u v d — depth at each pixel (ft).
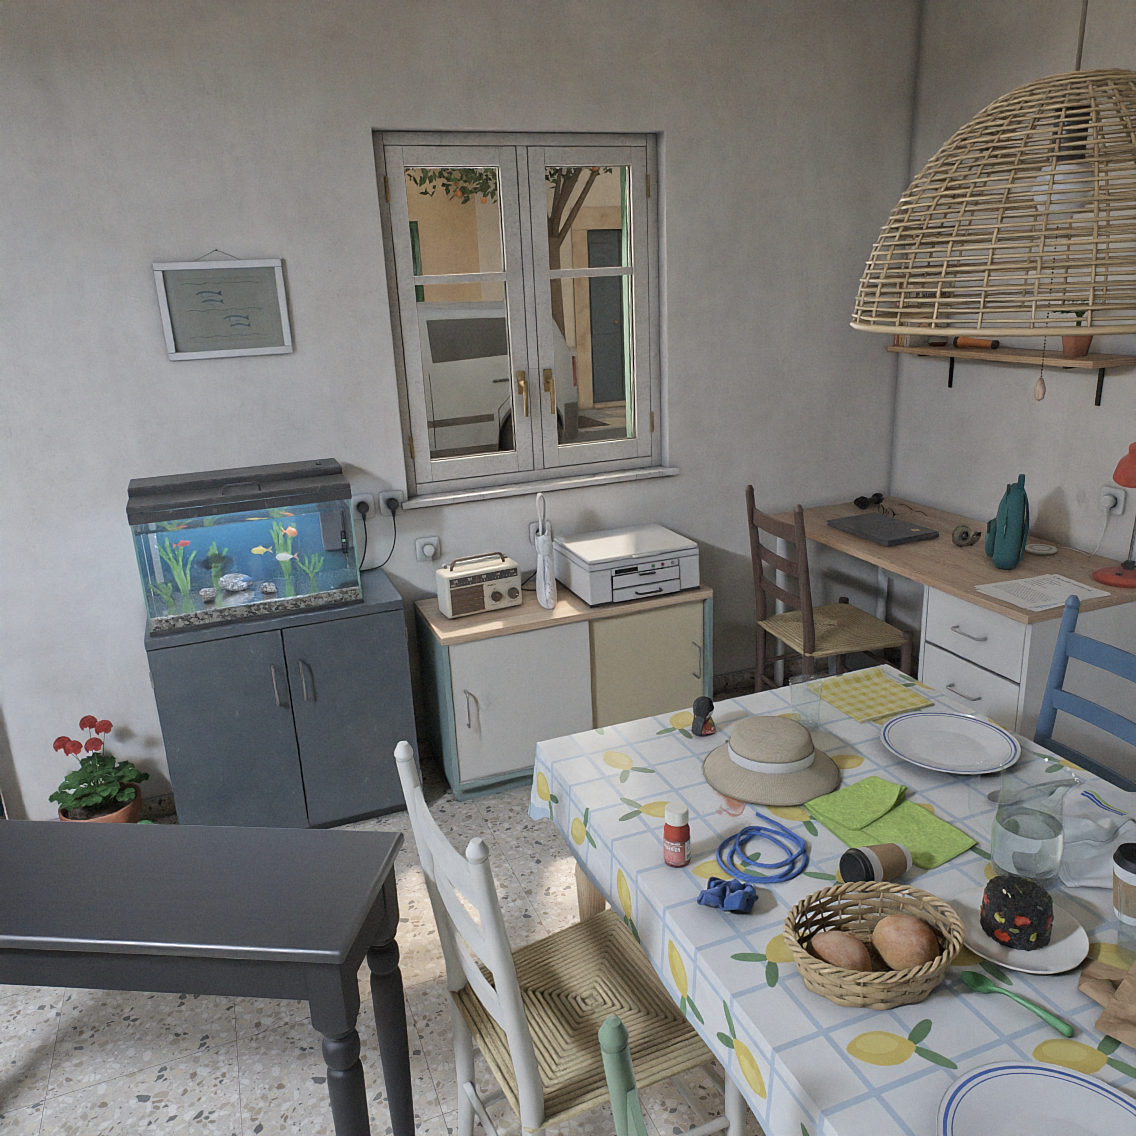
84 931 4.746
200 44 8.704
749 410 11.867
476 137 9.971
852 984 4.004
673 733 6.535
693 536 12.052
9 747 9.690
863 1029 3.962
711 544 12.184
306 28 8.981
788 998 4.143
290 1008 7.587
